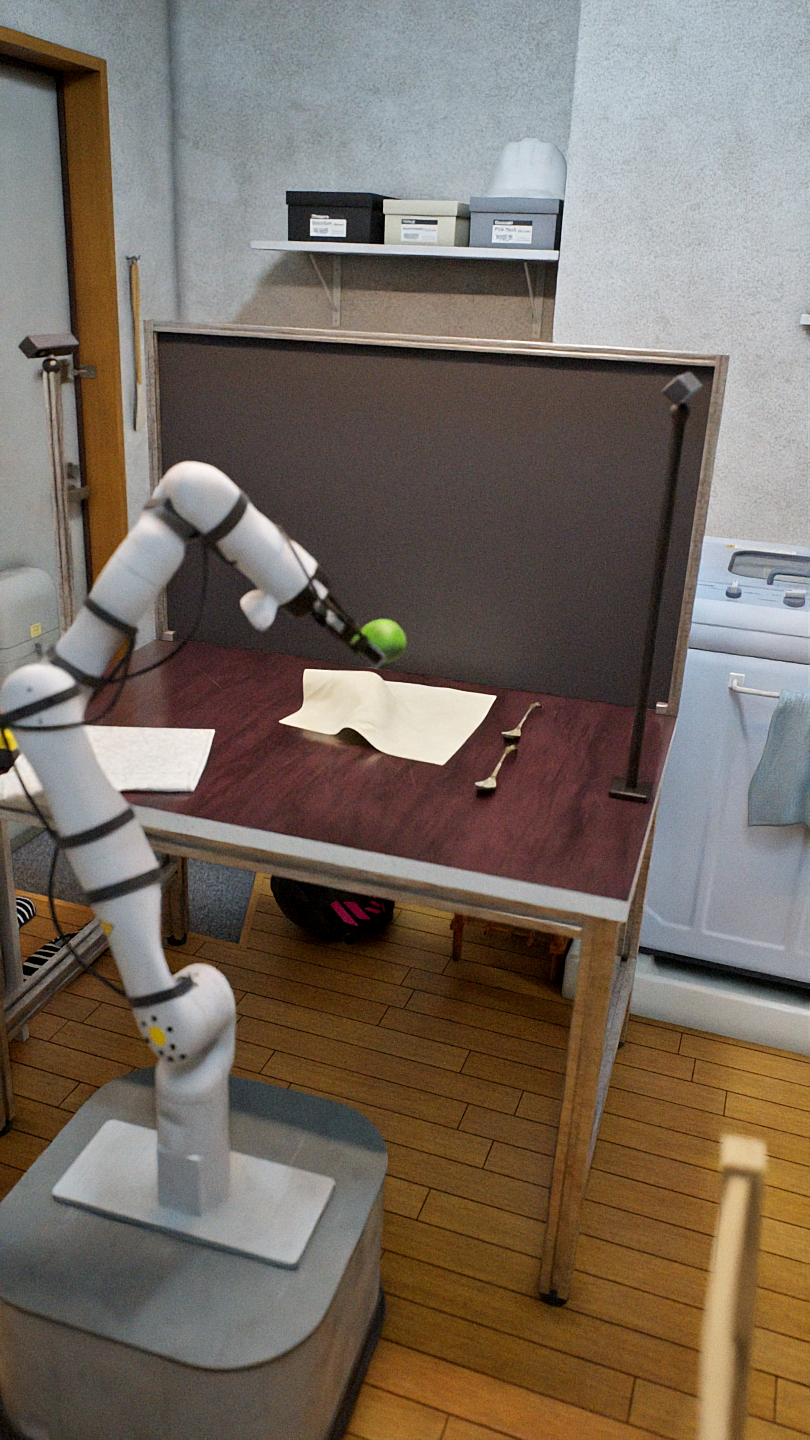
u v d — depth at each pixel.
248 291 3.220
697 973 2.506
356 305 3.127
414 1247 1.798
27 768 1.708
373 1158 1.570
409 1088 2.151
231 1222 1.441
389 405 2.035
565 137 2.804
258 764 1.769
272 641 2.278
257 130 3.057
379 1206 1.544
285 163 3.061
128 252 3.030
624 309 2.595
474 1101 2.125
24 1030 2.225
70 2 2.647
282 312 3.207
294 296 3.179
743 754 2.238
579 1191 1.613
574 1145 1.601
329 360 2.041
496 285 2.981
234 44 3.001
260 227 3.145
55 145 2.859
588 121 2.488
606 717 2.027
